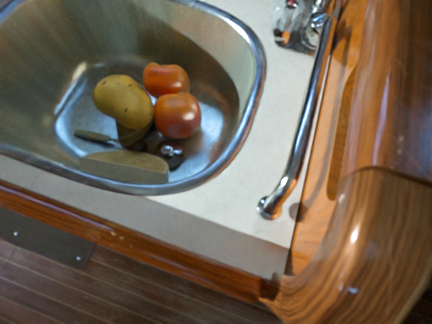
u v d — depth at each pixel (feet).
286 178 0.634
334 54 0.996
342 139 0.689
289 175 0.631
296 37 1.054
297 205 0.802
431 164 0.386
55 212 0.636
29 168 0.818
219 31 1.170
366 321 0.395
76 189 0.798
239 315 3.221
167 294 3.284
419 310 3.305
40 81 1.318
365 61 0.538
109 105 1.156
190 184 0.809
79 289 3.271
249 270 0.727
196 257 0.617
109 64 1.565
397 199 0.368
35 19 1.184
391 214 0.363
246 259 0.737
